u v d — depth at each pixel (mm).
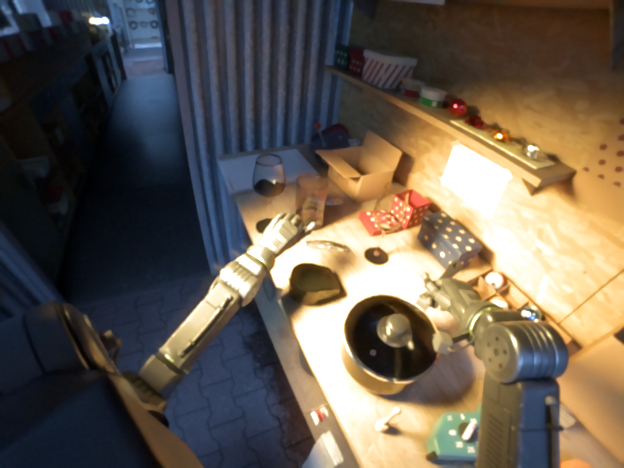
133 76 5876
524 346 263
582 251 587
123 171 2713
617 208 491
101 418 102
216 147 1321
